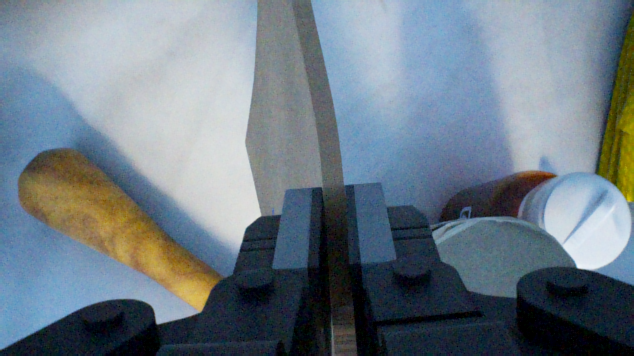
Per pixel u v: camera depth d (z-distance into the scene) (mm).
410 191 477
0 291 428
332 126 141
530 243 263
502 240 262
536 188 364
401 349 69
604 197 341
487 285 259
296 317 87
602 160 497
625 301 84
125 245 409
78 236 409
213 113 462
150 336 88
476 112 492
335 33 483
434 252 112
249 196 459
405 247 115
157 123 456
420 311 86
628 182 485
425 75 489
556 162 496
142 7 464
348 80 480
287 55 183
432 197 479
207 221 453
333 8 485
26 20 451
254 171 350
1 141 439
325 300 113
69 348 84
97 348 84
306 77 147
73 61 452
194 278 416
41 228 436
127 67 457
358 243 108
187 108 460
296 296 92
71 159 408
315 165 158
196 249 450
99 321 87
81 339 86
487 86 496
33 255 434
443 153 484
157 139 455
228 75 467
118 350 84
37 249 435
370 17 488
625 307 83
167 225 449
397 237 119
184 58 464
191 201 453
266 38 239
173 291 420
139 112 455
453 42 496
